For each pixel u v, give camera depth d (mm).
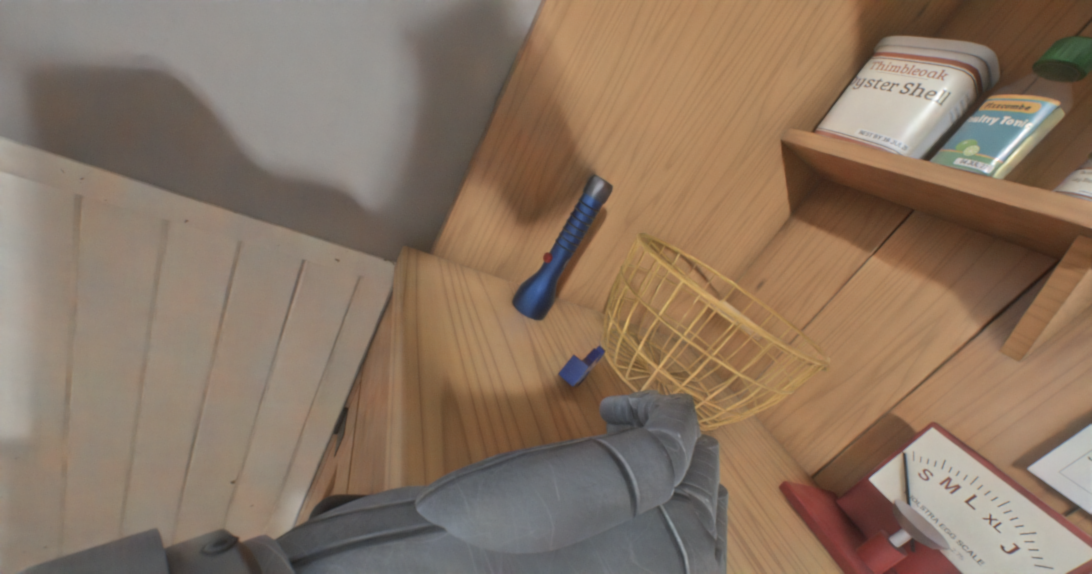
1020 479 331
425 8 334
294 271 421
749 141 479
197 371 448
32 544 507
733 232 552
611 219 480
